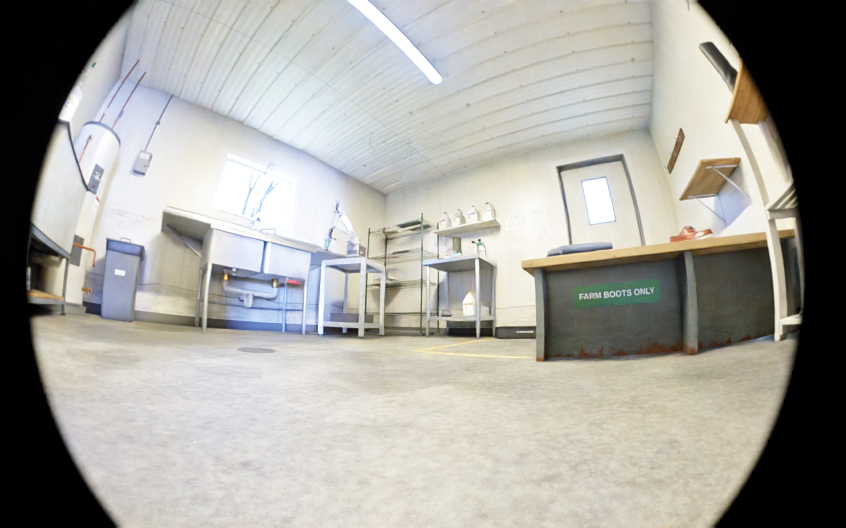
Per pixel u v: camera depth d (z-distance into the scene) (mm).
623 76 1648
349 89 2273
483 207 3510
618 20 1084
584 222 2760
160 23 826
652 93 1670
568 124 2563
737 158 660
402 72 2084
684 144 1397
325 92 2279
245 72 1806
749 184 623
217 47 1406
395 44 1760
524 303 2997
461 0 1296
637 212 2305
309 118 2646
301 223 3242
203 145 2152
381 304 3089
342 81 2155
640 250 821
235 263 1991
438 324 3626
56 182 356
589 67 1696
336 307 3598
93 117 916
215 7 994
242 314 2509
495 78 2075
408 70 2059
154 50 1065
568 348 1078
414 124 2851
